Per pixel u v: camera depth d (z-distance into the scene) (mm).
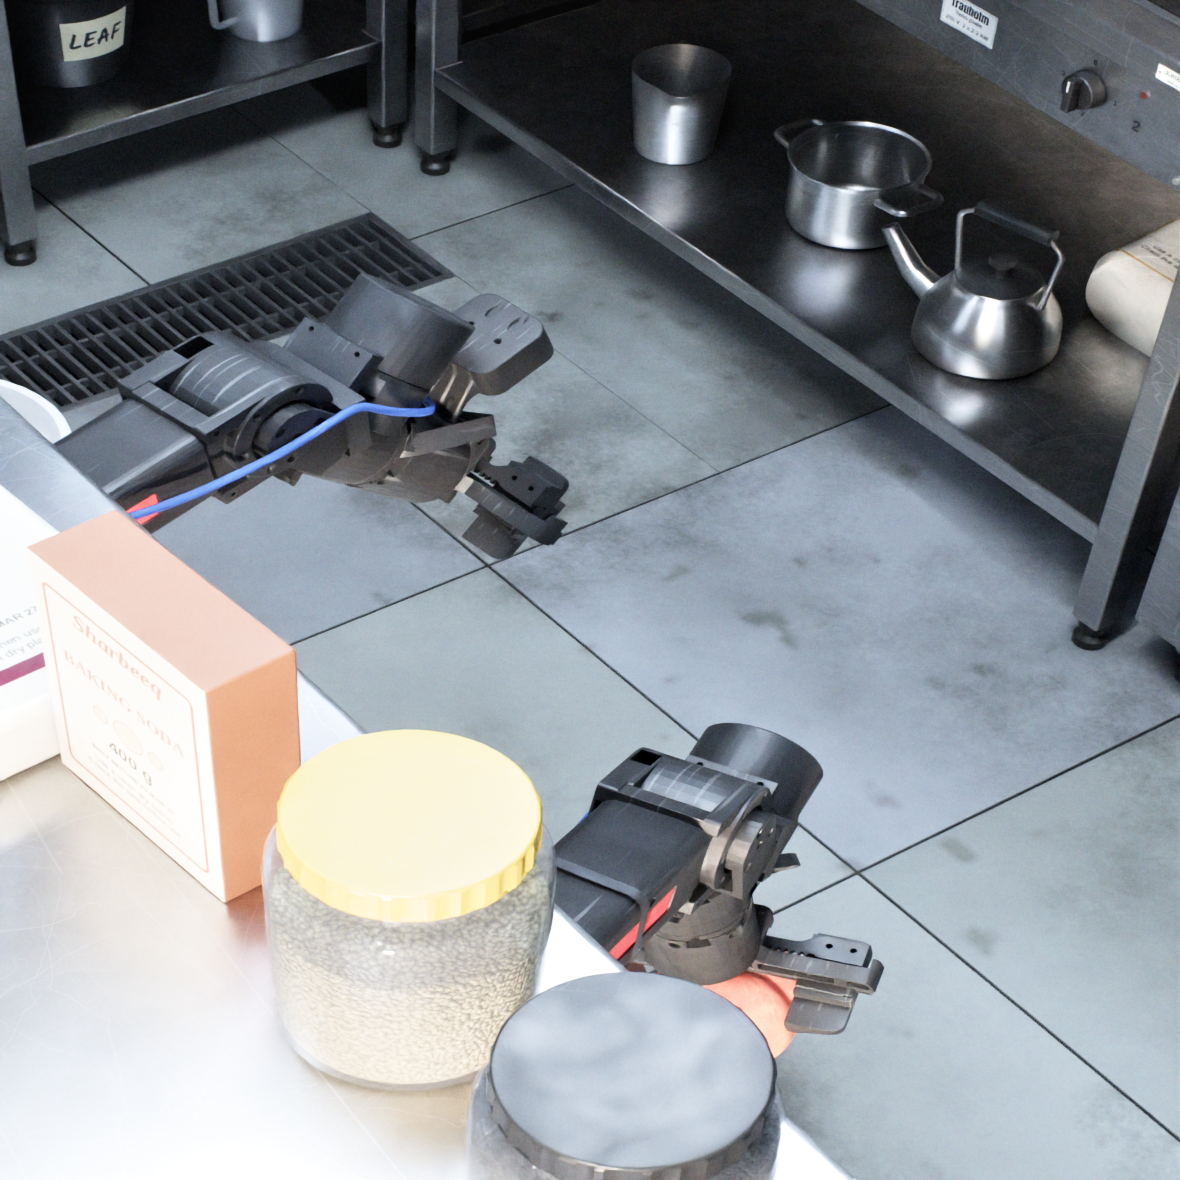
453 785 885
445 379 1420
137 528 955
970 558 3135
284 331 3394
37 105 3404
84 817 1028
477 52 3530
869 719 2941
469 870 859
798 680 2980
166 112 3421
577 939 993
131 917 993
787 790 1362
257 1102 936
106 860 1013
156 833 1011
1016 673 3001
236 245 3520
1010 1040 2633
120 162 3645
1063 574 3121
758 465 3241
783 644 3021
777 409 3319
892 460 3257
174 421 1282
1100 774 2895
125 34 3418
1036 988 2681
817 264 3223
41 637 985
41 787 1038
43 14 3321
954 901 2759
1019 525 3180
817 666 2997
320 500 3166
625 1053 809
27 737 1026
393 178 3642
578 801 2839
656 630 3029
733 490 3206
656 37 3573
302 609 3032
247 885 1000
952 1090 2587
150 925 991
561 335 3409
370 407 1320
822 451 3264
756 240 3253
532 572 3090
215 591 933
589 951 989
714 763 1352
